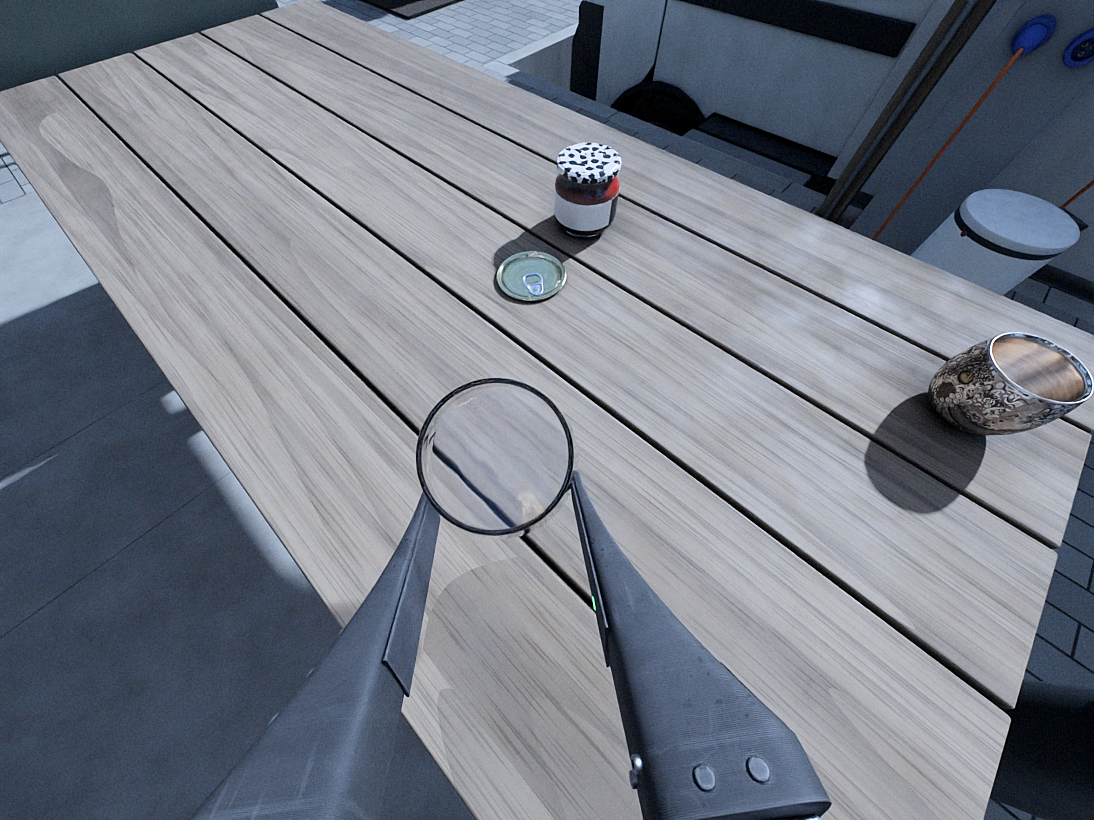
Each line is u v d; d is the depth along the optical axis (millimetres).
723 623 273
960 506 311
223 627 945
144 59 761
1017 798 339
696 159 1921
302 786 89
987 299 420
